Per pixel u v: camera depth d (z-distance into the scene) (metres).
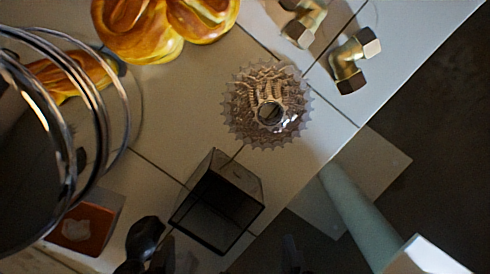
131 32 0.324
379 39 0.375
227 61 0.381
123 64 0.365
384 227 0.846
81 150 0.238
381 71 0.386
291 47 0.377
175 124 0.403
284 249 0.256
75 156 0.223
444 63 1.207
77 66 0.266
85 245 0.403
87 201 0.389
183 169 0.422
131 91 0.354
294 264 0.230
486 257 1.462
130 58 0.348
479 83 1.230
